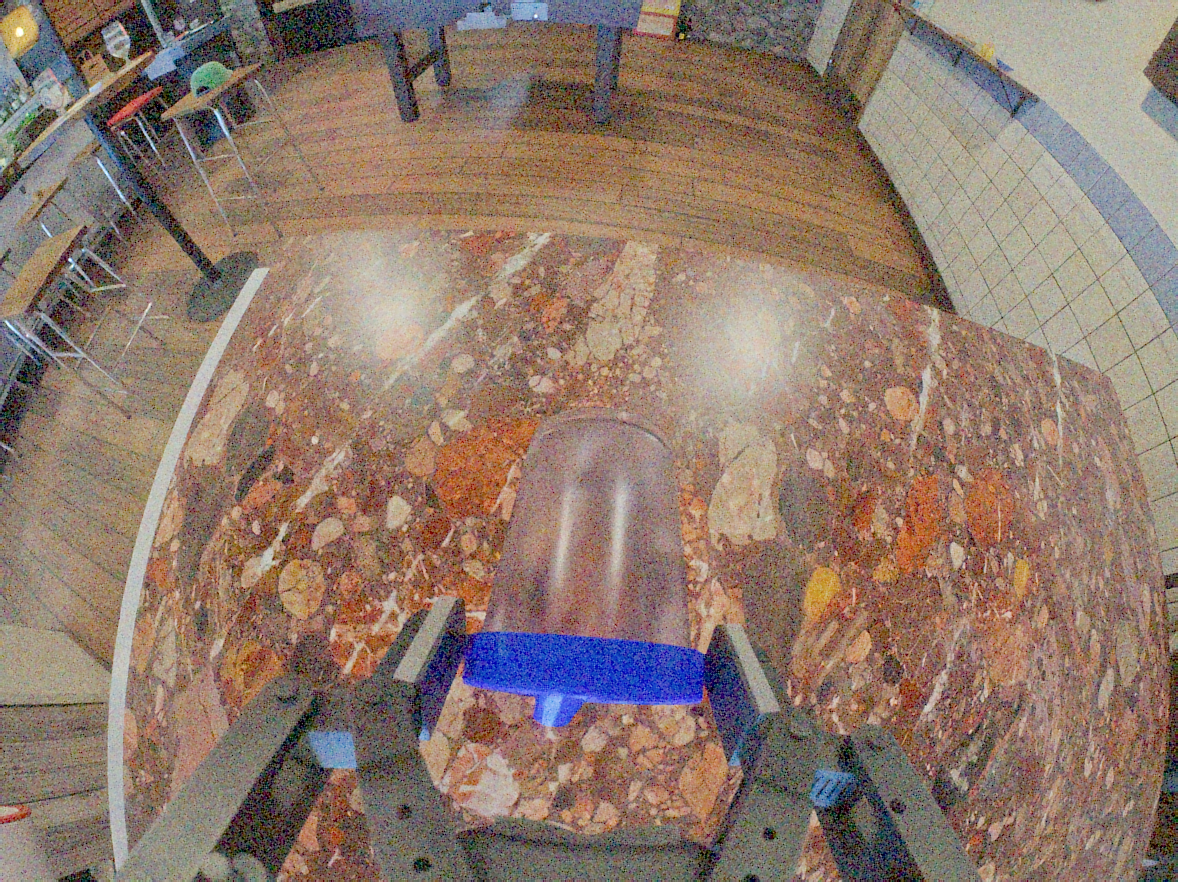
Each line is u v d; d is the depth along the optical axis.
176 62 1.428
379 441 0.295
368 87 2.325
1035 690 0.220
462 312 0.348
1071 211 0.809
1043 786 0.175
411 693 0.076
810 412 0.325
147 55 0.559
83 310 1.327
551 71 2.385
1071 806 0.156
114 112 1.679
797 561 0.274
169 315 1.060
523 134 1.938
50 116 0.794
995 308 1.254
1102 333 0.749
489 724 0.221
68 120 0.415
